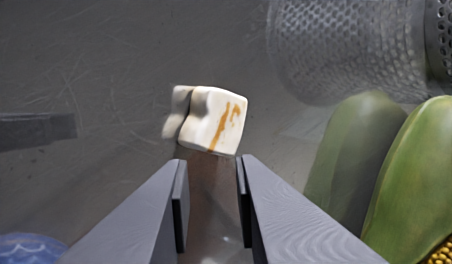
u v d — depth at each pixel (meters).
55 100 0.208
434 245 0.267
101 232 0.093
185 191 0.137
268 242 0.084
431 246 0.267
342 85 0.293
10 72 0.198
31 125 0.204
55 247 0.215
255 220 0.102
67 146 0.213
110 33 0.217
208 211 0.254
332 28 0.284
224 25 0.247
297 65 0.274
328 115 0.290
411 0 0.317
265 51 0.262
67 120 0.212
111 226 0.096
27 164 0.205
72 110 0.212
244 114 0.237
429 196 0.272
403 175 0.284
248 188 0.122
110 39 0.218
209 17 0.242
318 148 0.289
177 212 0.119
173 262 0.114
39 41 0.202
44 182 0.209
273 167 0.273
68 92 0.211
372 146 0.312
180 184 0.128
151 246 0.085
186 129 0.233
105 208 0.225
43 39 0.203
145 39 0.226
